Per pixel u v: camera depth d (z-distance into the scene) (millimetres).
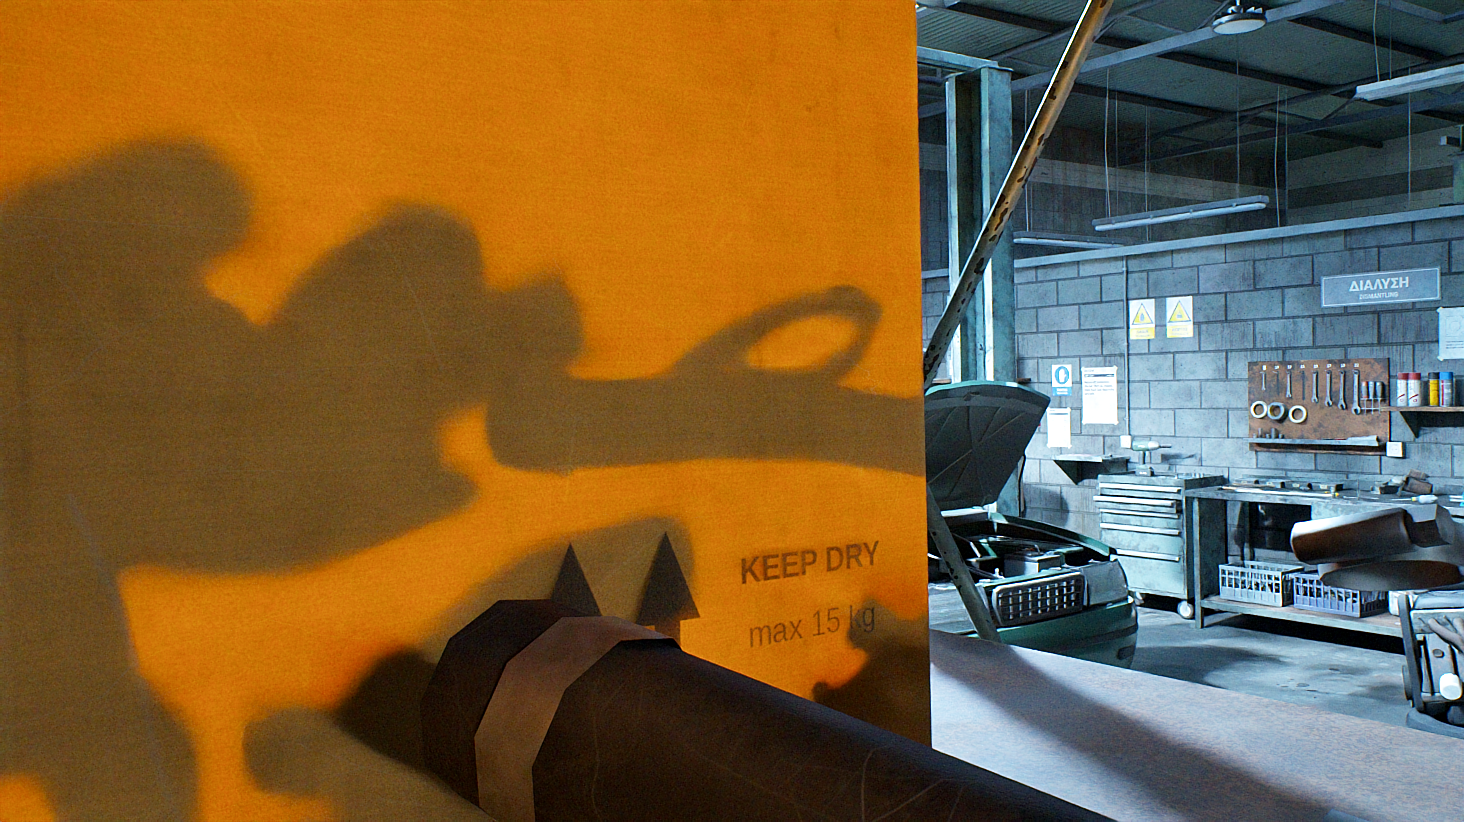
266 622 313
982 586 5292
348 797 325
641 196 376
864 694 431
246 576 310
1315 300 7868
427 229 336
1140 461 8671
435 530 338
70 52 287
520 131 352
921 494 444
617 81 371
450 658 144
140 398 296
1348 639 7525
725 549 395
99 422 291
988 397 5859
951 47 10022
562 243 360
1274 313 8086
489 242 347
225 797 308
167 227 300
